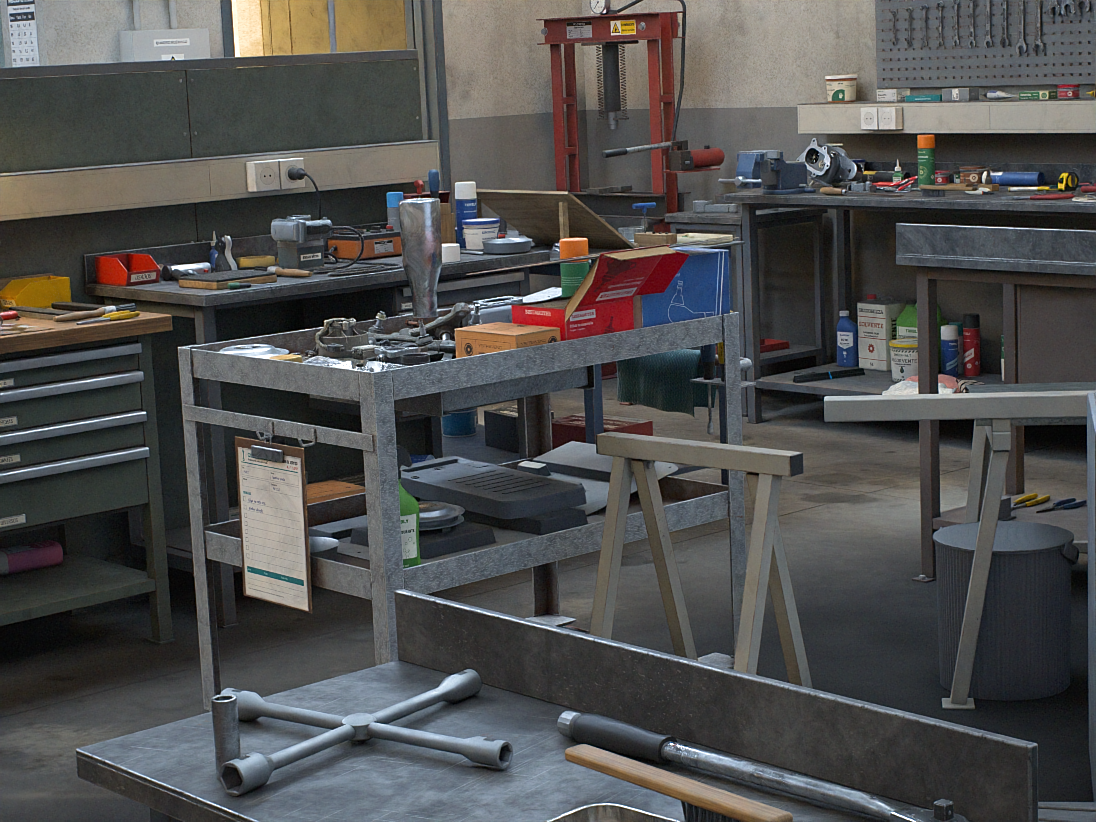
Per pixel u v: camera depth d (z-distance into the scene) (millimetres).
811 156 8558
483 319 4780
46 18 8113
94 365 5506
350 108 6634
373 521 4035
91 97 6040
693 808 1871
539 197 6652
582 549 4370
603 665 2193
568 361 4298
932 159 8225
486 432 7339
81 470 5508
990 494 4788
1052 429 8170
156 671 5457
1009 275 5677
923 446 5968
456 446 7364
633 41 9322
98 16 8257
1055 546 4860
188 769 2103
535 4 9707
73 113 6007
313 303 6426
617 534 4232
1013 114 8028
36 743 4917
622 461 4234
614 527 4228
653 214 9208
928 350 5909
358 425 6763
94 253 6090
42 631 5897
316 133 6558
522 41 9676
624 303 4407
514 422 7181
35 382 5399
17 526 5402
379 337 4683
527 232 7001
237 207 6393
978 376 8373
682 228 8854
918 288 5904
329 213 6616
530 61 9718
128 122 6125
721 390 6946
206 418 4399
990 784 1848
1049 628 4890
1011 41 8181
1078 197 7427
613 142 9866
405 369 4026
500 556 4225
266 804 1994
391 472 4021
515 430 7182
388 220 6581
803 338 9185
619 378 4964
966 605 4847
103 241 6106
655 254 4252
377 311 6202
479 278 6290
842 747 1967
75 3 8187
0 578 5772
